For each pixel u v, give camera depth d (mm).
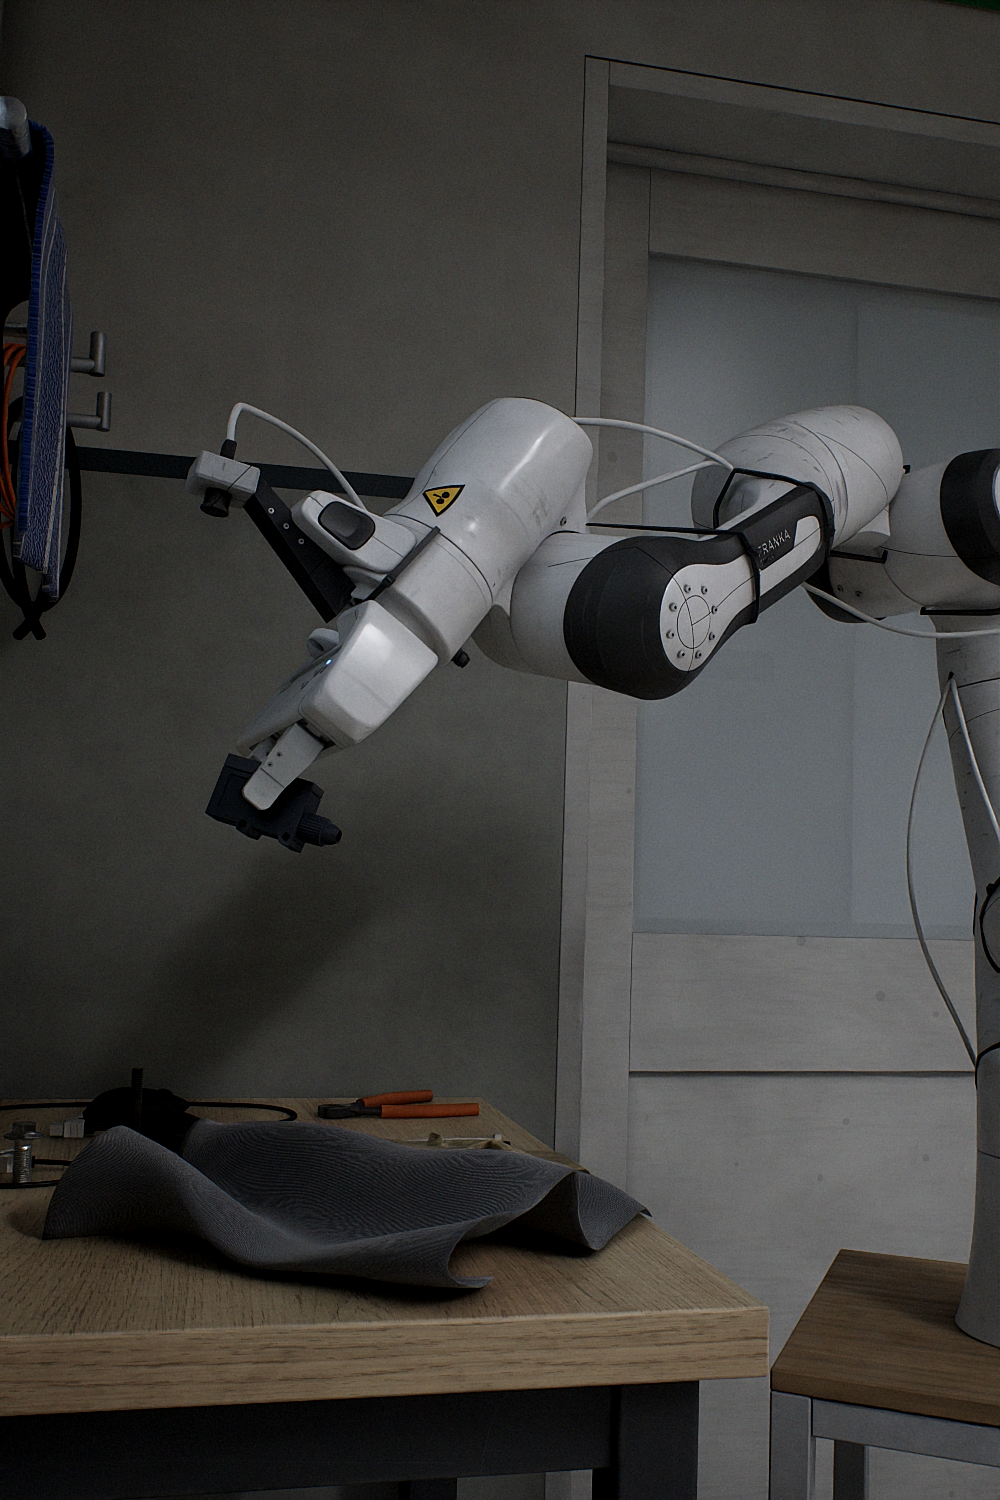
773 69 1768
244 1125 1020
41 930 1498
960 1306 1187
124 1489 783
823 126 1798
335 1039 1558
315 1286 844
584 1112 1779
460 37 1678
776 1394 1061
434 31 1671
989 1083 1175
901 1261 1375
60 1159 1172
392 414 1625
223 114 1607
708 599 885
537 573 914
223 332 1589
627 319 1872
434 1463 821
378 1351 782
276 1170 988
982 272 1998
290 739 809
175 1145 1209
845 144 1841
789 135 1823
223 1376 762
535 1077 1606
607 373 1860
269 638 1575
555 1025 1615
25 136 817
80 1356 747
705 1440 1797
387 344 1630
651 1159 1809
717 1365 824
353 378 1618
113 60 1584
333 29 1644
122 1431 784
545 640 911
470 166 1669
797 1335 1143
